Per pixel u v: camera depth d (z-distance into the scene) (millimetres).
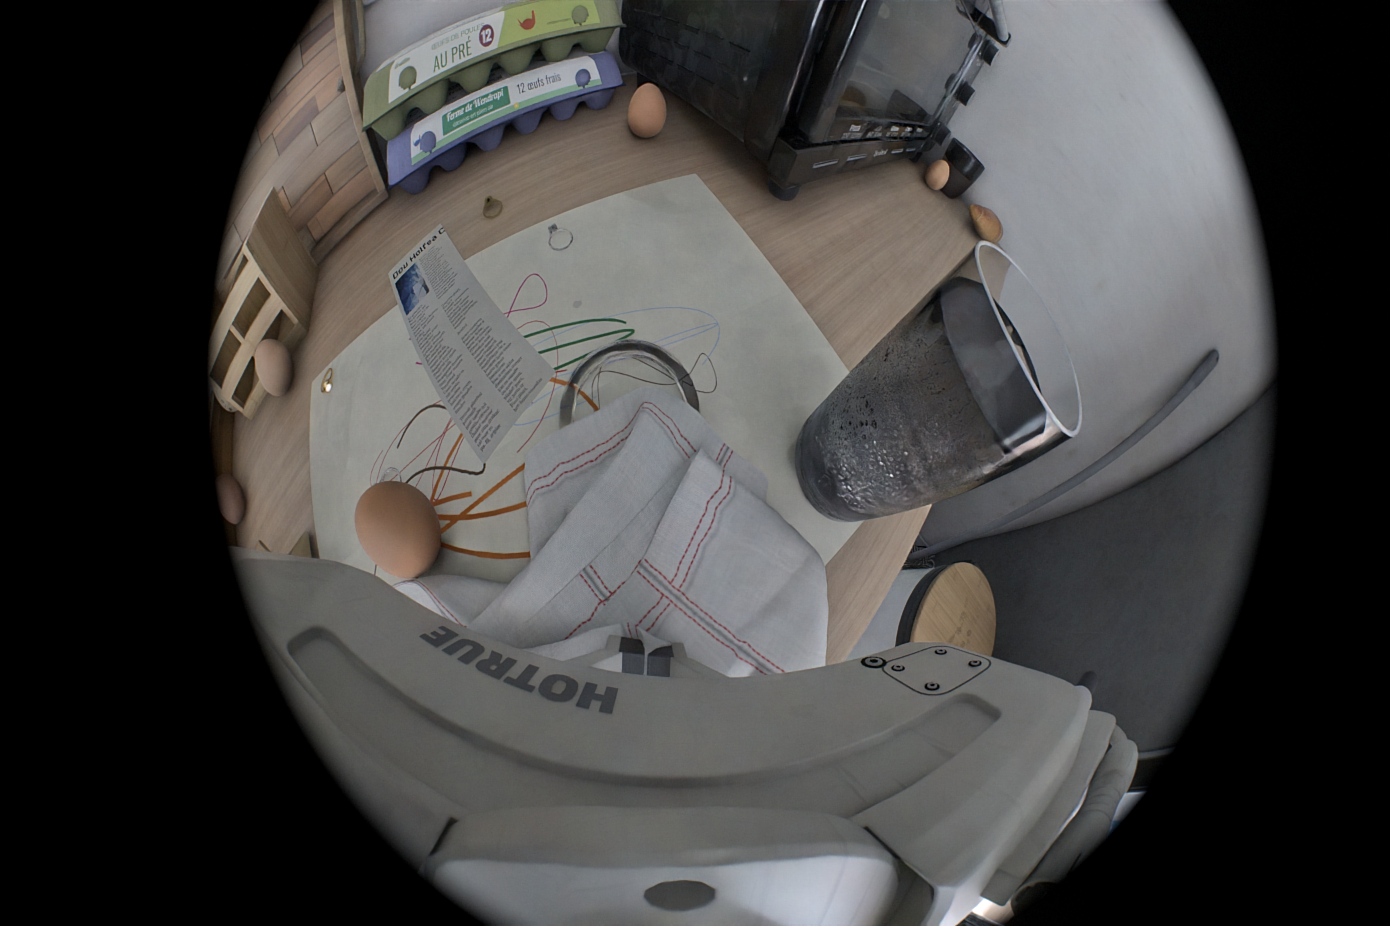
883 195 371
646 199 241
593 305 188
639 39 257
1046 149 319
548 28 169
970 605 473
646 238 222
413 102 115
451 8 108
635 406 156
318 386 87
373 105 76
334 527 68
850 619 150
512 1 161
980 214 409
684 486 139
